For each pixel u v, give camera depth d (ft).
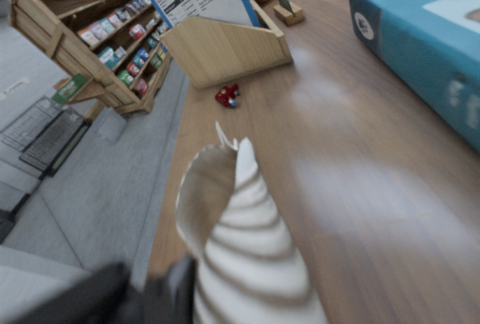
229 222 0.239
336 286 0.323
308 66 0.728
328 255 0.354
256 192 0.262
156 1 0.928
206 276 0.209
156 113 5.354
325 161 0.465
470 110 0.291
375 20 0.484
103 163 5.267
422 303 0.265
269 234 0.214
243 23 0.852
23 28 5.402
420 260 0.290
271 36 0.765
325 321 0.174
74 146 8.701
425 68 0.359
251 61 0.888
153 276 0.183
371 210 0.359
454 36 0.305
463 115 0.310
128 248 2.609
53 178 7.405
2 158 7.535
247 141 0.333
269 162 0.556
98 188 4.413
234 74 0.989
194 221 0.330
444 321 0.248
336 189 0.414
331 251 0.355
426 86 0.374
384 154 0.404
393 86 0.486
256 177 0.282
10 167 7.547
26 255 1.730
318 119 0.553
